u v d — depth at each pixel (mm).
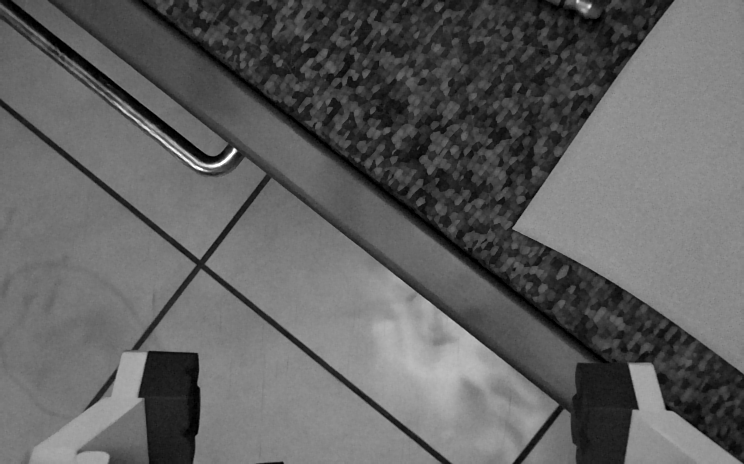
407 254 382
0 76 1248
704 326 369
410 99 385
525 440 1166
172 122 1224
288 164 388
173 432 276
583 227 375
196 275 1212
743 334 368
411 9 386
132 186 1225
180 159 734
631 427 273
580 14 373
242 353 1203
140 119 736
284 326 1199
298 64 390
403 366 1183
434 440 1176
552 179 377
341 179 385
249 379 1200
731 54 373
